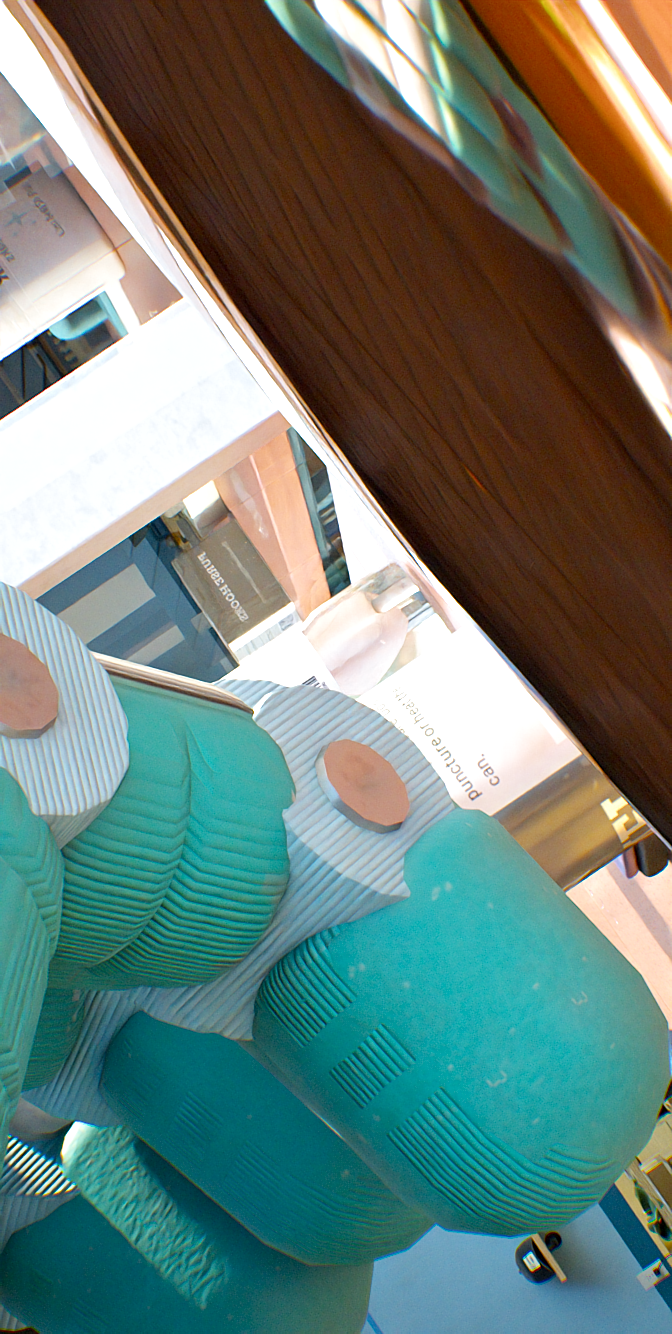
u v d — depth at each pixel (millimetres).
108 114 279
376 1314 11648
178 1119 167
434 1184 136
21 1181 173
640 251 268
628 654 292
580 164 264
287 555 11049
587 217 266
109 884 128
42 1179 173
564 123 263
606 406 275
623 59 262
